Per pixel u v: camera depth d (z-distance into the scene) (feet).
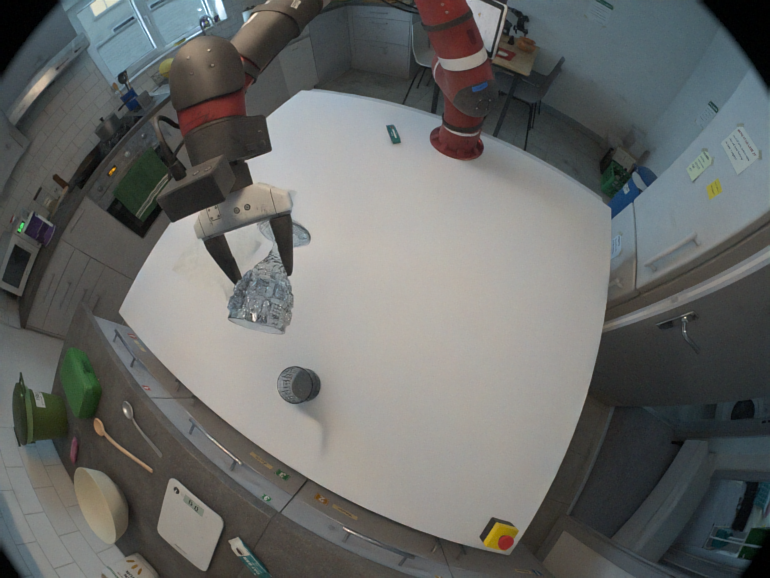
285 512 1.618
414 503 1.729
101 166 2.550
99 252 3.387
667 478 2.815
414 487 1.769
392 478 1.794
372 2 4.387
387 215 2.413
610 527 3.260
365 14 4.885
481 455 1.823
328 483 1.784
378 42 5.877
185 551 1.119
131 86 2.780
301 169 2.618
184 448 1.428
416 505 1.724
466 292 2.192
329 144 2.726
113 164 2.817
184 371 2.026
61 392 1.472
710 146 0.972
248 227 2.418
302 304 2.184
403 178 2.545
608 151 5.524
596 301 2.154
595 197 2.539
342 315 2.153
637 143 4.617
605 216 2.457
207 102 0.588
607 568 1.698
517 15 3.673
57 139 1.763
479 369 2.014
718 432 2.190
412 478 1.790
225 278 2.268
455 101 1.586
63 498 0.872
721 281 0.823
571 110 6.118
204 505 1.265
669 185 1.955
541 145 6.150
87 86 1.676
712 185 1.089
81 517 0.921
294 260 2.299
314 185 2.541
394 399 1.966
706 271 1.402
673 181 1.858
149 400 1.596
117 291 4.209
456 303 2.167
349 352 2.070
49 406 1.169
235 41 0.736
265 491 1.751
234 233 2.405
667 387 2.206
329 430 1.904
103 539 0.809
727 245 0.981
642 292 2.441
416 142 2.713
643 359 2.189
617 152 5.339
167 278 2.294
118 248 3.843
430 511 1.705
